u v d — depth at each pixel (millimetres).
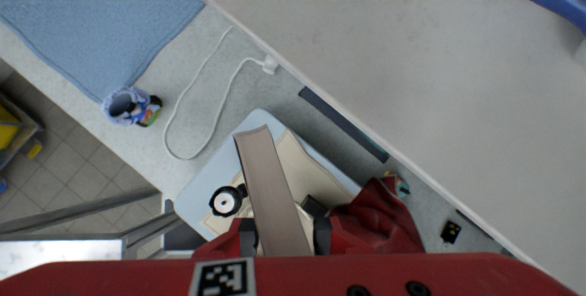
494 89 180
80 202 1528
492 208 175
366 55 180
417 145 177
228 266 91
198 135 655
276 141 567
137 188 1539
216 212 422
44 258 508
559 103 181
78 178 1535
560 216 176
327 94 178
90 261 93
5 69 1521
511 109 180
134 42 661
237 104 661
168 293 79
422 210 655
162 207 1400
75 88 655
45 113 1553
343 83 178
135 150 649
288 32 180
